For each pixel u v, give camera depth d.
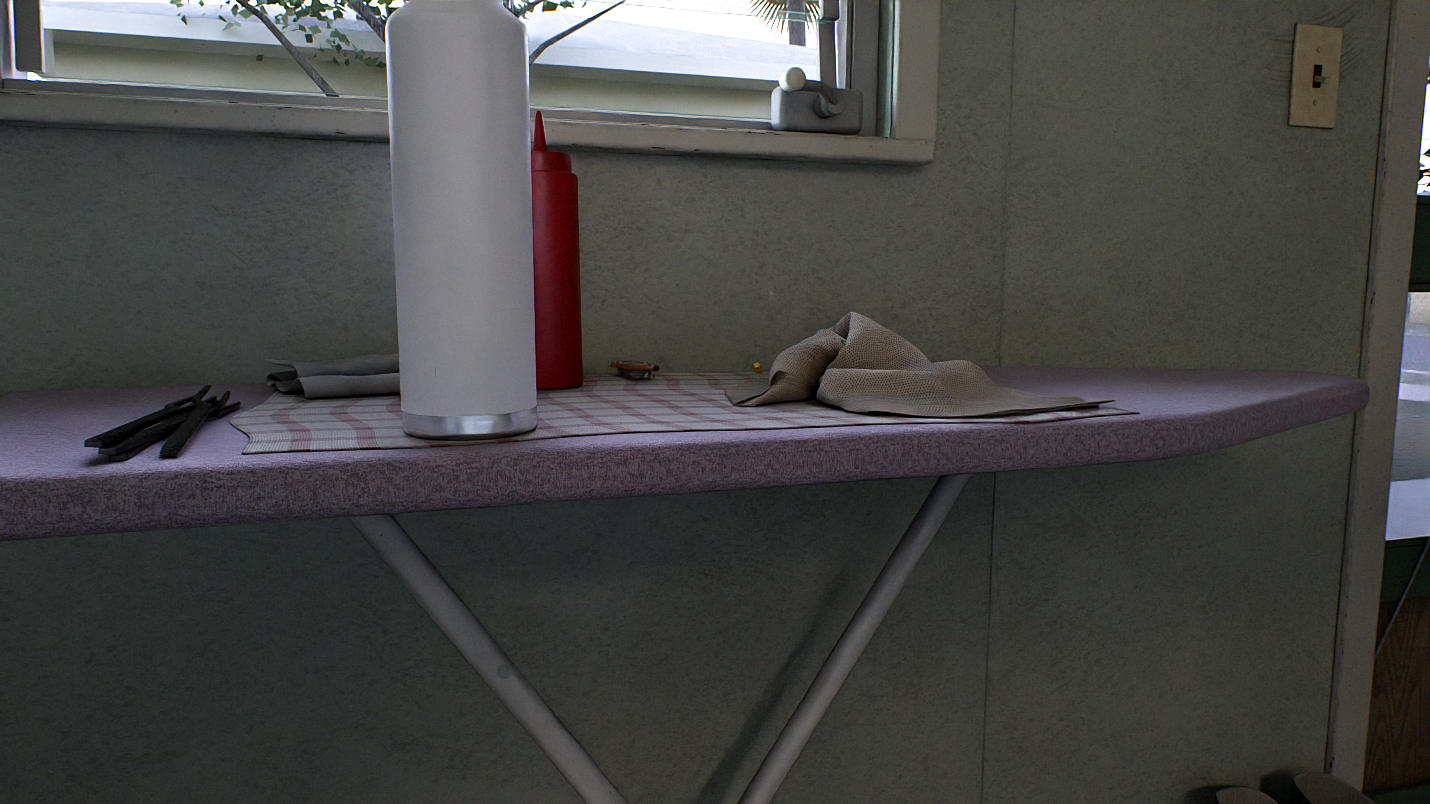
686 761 1.042
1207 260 1.176
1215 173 1.165
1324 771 1.337
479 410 0.541
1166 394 0.784
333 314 0.882
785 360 0.704
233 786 0.903
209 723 0.890
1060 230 1.108
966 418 0.641
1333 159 1.218
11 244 0.800
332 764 0.928
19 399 0.707
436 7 0.512
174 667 0.875
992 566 1.133
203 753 0.891
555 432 0.574
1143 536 1.196
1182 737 1.254
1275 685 1.293
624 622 1.002
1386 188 1.235
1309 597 1.293
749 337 1.007
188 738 0.886
